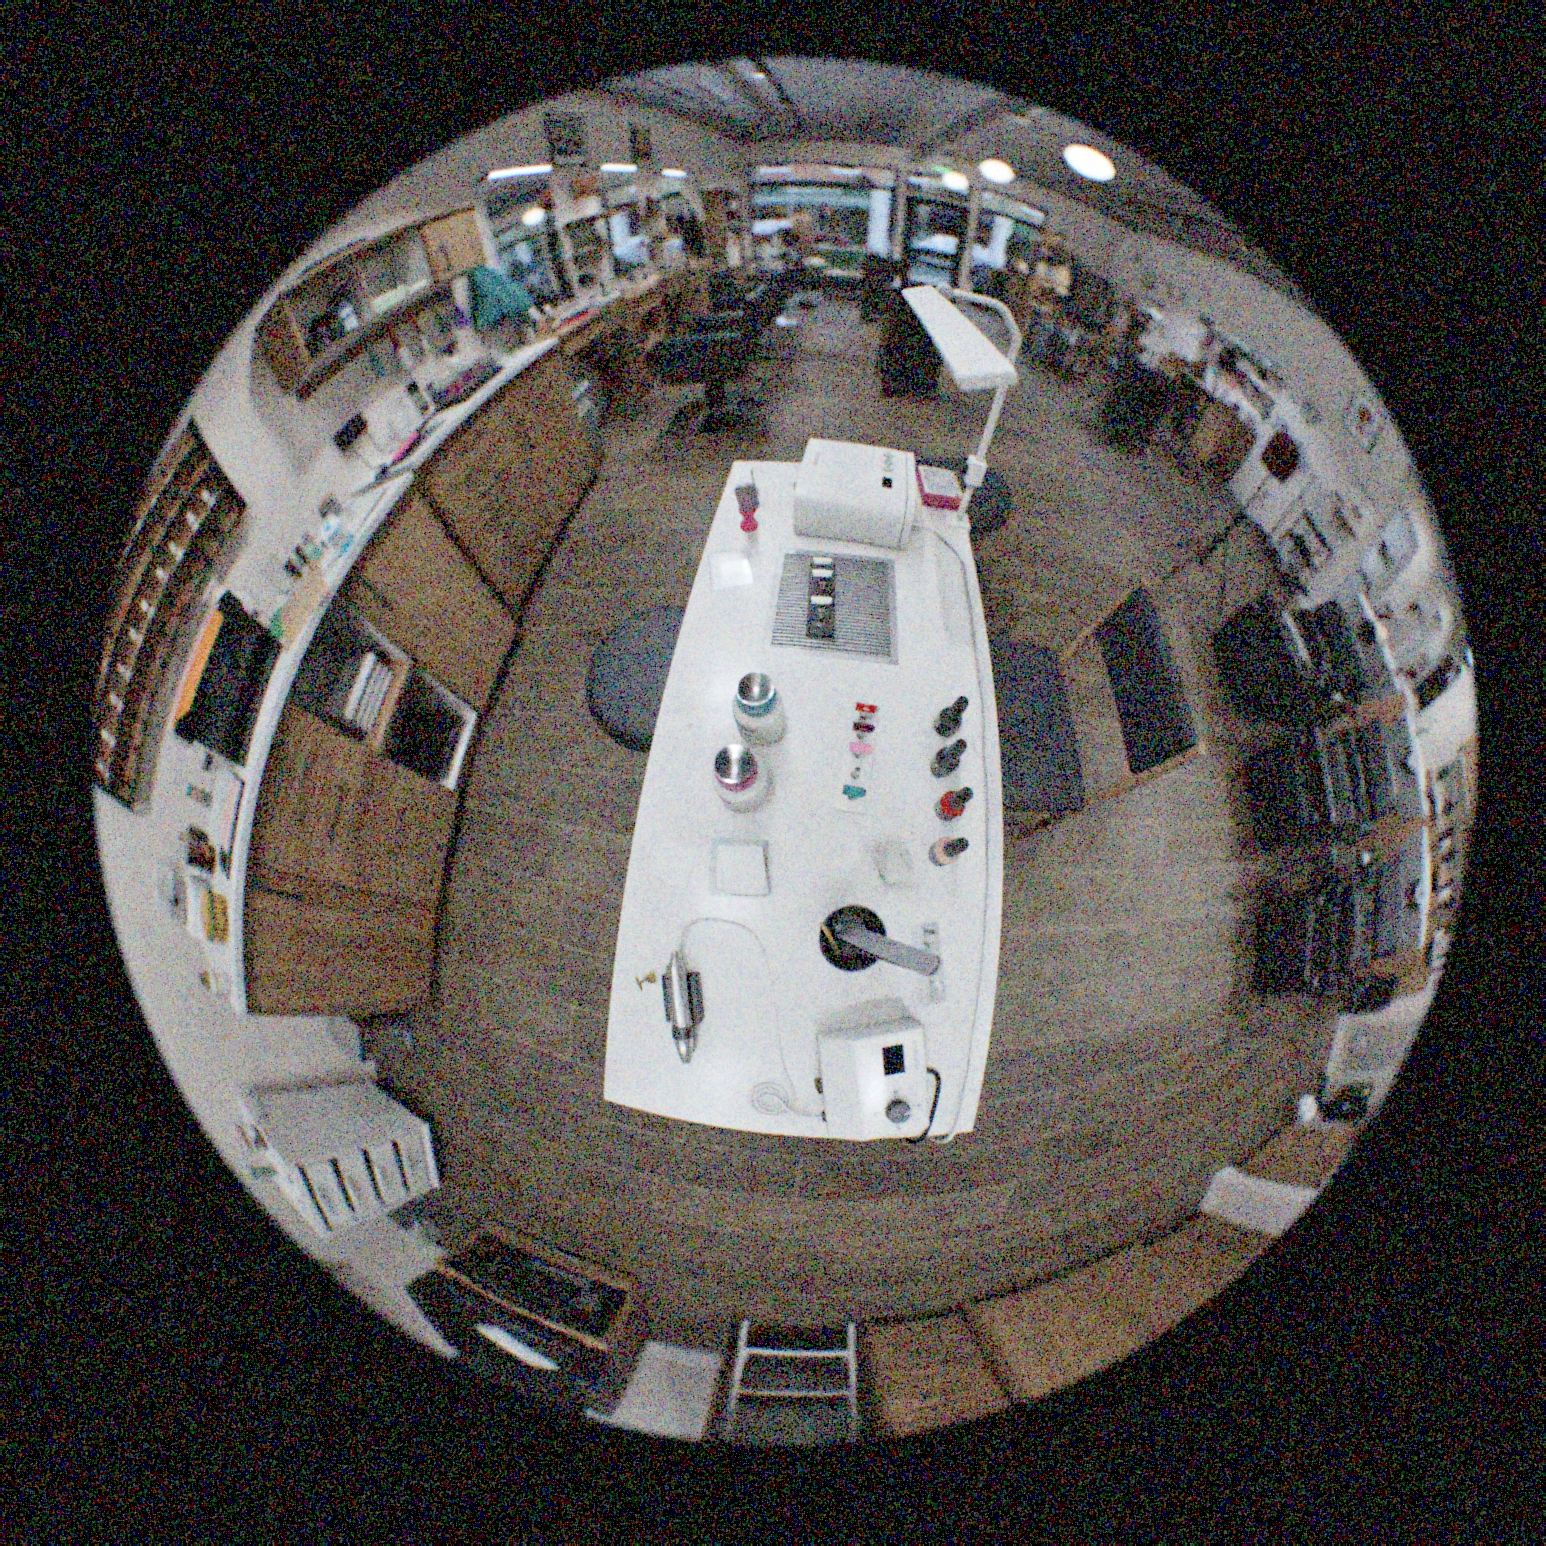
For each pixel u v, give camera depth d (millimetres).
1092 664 1497
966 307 4026
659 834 535
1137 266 1704
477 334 988
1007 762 866
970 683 604
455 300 698
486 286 769
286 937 475
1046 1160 840
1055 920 1165
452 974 1107
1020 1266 609
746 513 677
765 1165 916
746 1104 413
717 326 1738
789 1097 416
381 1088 831
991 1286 576
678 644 634
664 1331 495
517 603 1536
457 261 473
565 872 1250
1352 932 451
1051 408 2435
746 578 677
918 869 514
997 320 3812
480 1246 515
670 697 602
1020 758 868
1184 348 2036
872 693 599
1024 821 1285
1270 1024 828
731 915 499
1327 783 770
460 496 1042
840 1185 879
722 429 2069
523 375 1077
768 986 468
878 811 541
